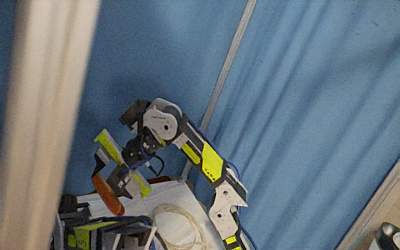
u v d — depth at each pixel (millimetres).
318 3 908
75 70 102
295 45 961
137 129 733
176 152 1282
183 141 739
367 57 814
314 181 916
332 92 875
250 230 1093
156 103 783
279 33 1003
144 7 847
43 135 112
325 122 899
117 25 821
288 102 986
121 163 763
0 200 124
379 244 1003
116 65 876
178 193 1272
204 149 768
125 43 860
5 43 692
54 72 103
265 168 1064
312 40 919
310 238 923
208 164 744
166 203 1182
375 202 766
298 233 969
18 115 98
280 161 993
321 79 900
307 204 932
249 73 1096
